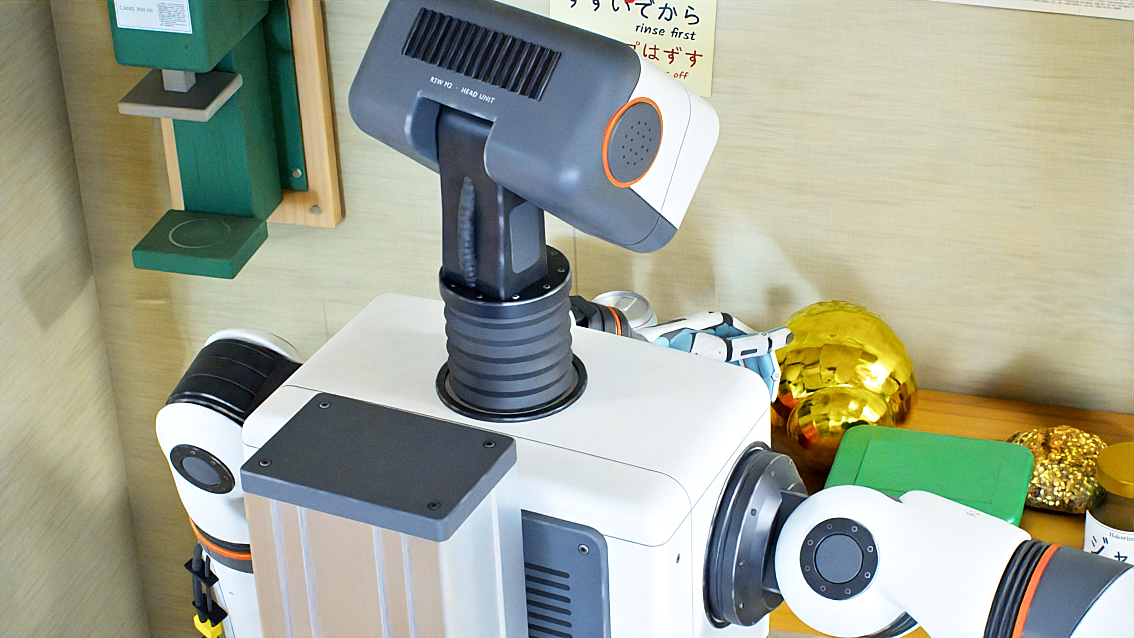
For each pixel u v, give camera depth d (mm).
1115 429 2160
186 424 1607
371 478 1340
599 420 1464
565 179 1340
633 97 1350
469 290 1445
